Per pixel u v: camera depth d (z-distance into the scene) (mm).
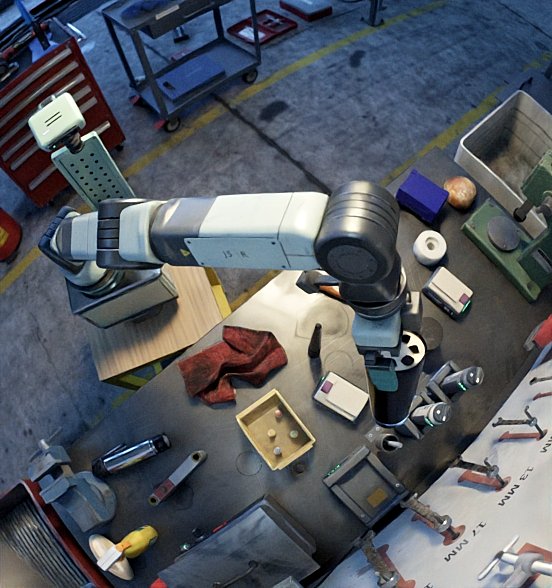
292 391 878
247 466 820
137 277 901
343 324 927
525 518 327
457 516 481
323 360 899
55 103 528
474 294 932
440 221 1009
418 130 2237
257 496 793
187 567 568
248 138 2260
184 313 1116
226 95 2412
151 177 2203
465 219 1009
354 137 2228
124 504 788
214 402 854
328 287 933
